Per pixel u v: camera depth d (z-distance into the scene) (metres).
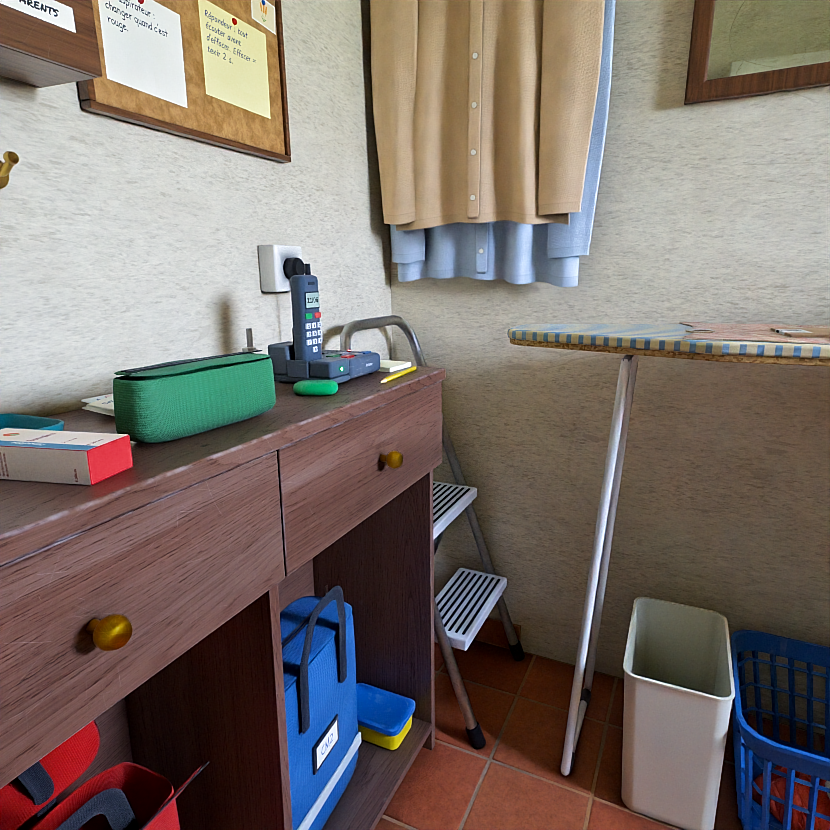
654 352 0.950
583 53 1.126
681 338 0.933
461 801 1.146
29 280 0.714
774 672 1.257
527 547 1.516
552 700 1.406
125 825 0.623
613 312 1.307
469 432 1.517
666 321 1.266
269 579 0.677
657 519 1.362
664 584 1.387
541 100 1.180
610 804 1.142
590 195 1.234
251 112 1.003
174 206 0.893
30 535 0.421
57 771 0.714
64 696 0.463
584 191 1.234
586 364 1.356
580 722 1.314
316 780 0.976
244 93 0.984
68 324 0.761
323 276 1.252
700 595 1.358
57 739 0.462
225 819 0.839
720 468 1.283
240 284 1.031
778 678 1.325
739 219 1.173
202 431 0.648
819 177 1.109
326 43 1.196
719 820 1.111
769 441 1.232
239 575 0.630
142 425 0.588
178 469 0.537
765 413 1.225
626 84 1.207
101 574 0.481
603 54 1.167
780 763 0.980
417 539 1.167
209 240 0.960
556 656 1.547
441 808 1.132
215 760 0.822
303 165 1.161
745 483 1.268
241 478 0.619
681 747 1.051
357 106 1.315
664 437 1.317
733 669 1.148
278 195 1.102
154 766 0.886
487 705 1.391
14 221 0.695
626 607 1.438
